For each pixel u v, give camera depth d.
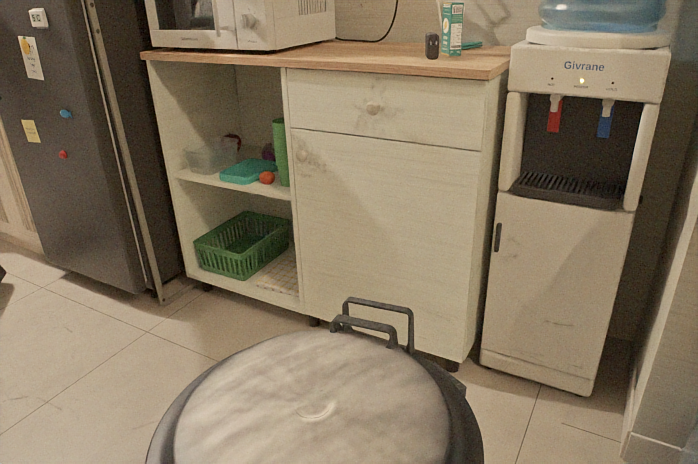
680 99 1.278
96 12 1.439
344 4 1.619
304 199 1.463
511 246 1.295
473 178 1.186
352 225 1.416
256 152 1.892
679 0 1.197
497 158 1.301
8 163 1.932
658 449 1.140
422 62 1.168
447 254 1.303
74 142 1.594
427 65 1.127
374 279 1.455
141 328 1.729
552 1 1.332
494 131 1.219
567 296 1.274
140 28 1.577
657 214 1.415
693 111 1.274
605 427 1.293
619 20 1.275
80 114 1.521
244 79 1.869
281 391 0.780
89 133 1.536
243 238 2.083
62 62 1.466
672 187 1.368
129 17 1.535
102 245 1.755
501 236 1.297
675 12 1.210
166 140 1.664
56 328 1.740
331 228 1.457
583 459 1.209
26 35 1.500
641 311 1.546
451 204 1.241
